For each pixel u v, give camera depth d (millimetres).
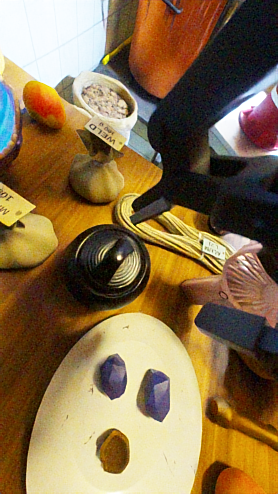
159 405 210
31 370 208
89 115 778
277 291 161
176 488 205
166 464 214
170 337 251
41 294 233
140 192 348
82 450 198
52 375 212
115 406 218
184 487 206
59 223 272
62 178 300
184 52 913
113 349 234
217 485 221
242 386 283
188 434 225
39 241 202
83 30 862
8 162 215
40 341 218
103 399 216
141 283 200
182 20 820
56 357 218
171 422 230
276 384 305
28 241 196
